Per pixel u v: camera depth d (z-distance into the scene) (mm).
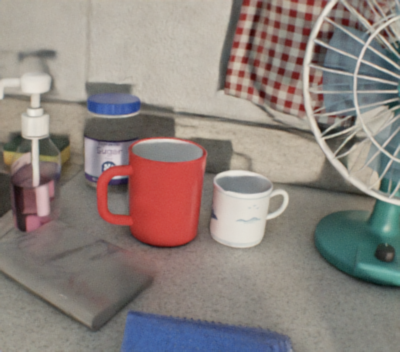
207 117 659
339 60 520
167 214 424
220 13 597
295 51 518
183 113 666
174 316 342
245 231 444
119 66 656
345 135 626
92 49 655
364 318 347
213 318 343
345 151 593
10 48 682
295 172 620
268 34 531
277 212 479
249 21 545
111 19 632
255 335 296
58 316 325
